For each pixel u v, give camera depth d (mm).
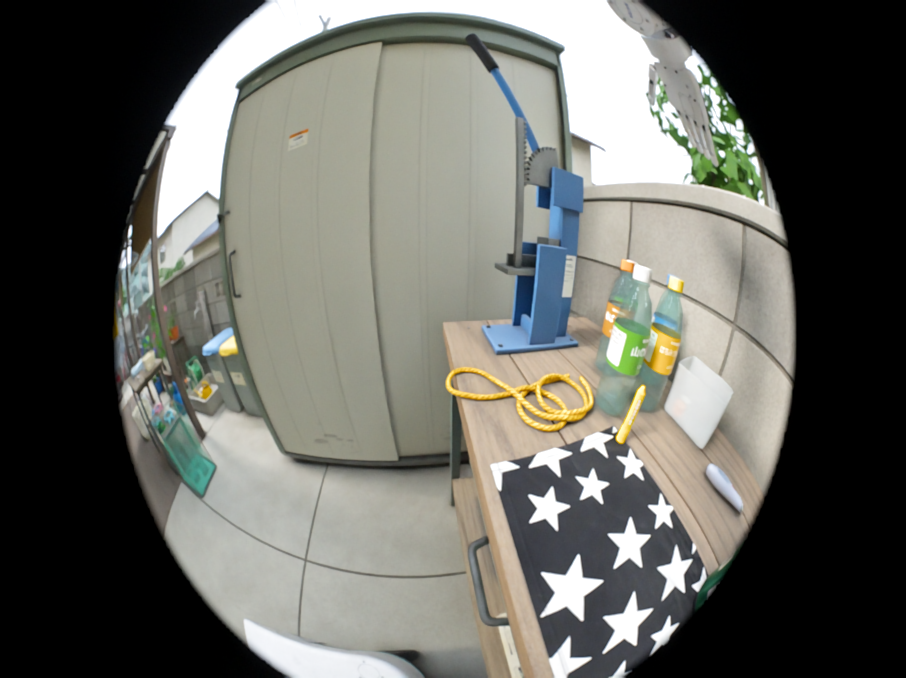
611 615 52
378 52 391
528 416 309
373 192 632
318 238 626
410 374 891
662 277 371
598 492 181
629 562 93
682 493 123
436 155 619
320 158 525
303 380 796
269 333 700
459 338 541
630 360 246
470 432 286
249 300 633
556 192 385
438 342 860
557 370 415
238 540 375
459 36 393
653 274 402
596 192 561
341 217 619
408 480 1016
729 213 113
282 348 733
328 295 702
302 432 895
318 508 768
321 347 763
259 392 780
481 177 666
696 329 271
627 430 225
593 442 248
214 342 968
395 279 750
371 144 567
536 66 489
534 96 553
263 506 637
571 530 151
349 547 640
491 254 770
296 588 359
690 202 223
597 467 211
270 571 357
